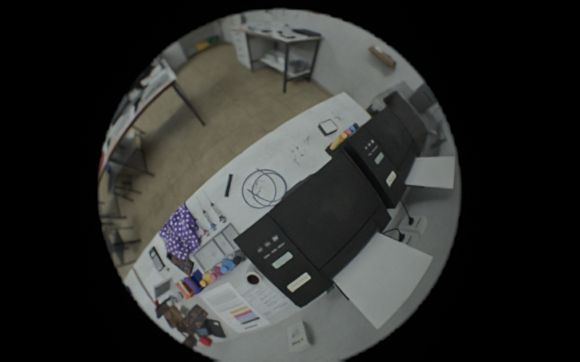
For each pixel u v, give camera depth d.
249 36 0.922
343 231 0.319
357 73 0.904
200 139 1.347
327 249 0.311
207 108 1.425
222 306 0.400
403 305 0.145
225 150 1.327
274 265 0.302
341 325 0.229
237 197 0.477
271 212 0.324
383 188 0.340
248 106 1.425
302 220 0.322
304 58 1.226
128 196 1.209
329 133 0.506
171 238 0.406
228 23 1.152
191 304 0.390
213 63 1.641
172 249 0.416
